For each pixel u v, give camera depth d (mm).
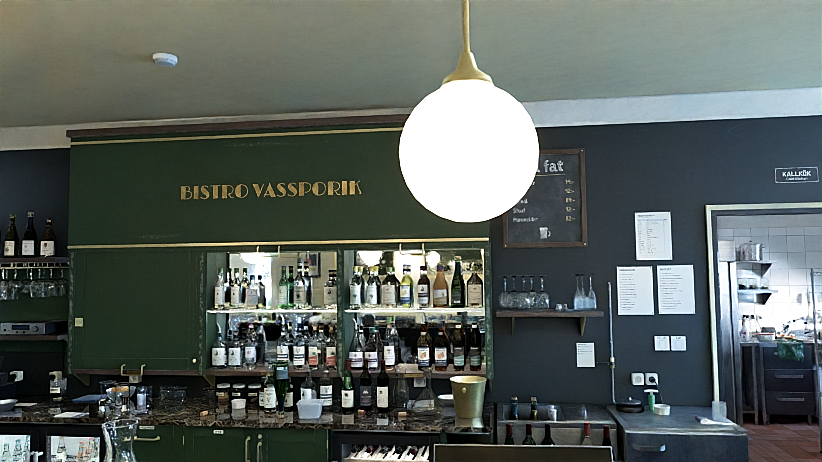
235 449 3458
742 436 3088
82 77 3239
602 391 3766
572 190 3860
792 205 3669
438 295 3809
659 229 3777
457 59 3035
